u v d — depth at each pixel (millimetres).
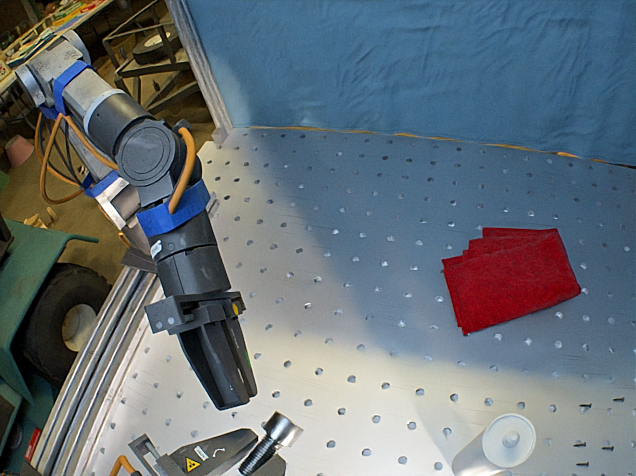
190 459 284
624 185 673
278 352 613
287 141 931
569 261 605
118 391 590
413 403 524
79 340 1482
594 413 441
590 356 497
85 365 603
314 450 507
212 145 981
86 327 1524
